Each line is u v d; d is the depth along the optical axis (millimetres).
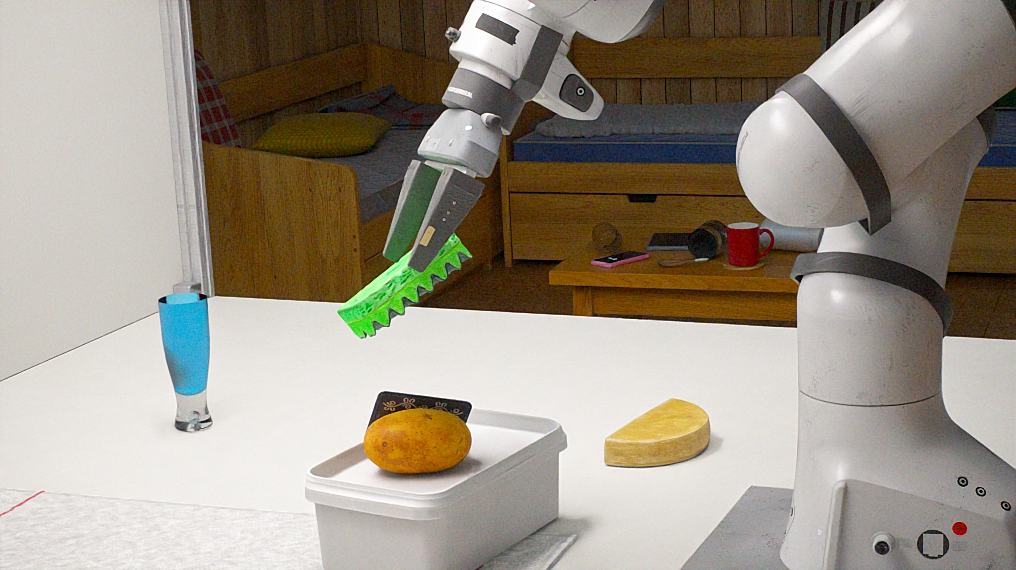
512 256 6738
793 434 1881
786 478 1755
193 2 6361
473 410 1717
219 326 2423
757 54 7088
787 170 1339
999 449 1806
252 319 2451
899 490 1427
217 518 1713
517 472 1586
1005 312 5792
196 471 1860
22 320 2252
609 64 7289
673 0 7178
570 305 6144
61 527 1710
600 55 7293
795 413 1947
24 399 2138
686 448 1813
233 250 5787
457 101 1539
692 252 4787
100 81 2375
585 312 4797
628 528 1649
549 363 2177
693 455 1823
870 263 1429
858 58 1348
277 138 6375
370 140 6335
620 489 1748
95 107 2367
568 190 6598
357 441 1928
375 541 1536
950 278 6248
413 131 6939
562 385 2088
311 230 5681
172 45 2498
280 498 1770
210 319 2462
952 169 1432
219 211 5772
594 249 4974
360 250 5649
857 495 1436
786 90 1357
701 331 2282
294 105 7100
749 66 7108
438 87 7545
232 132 6226
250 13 6747
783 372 2095
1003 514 1417
